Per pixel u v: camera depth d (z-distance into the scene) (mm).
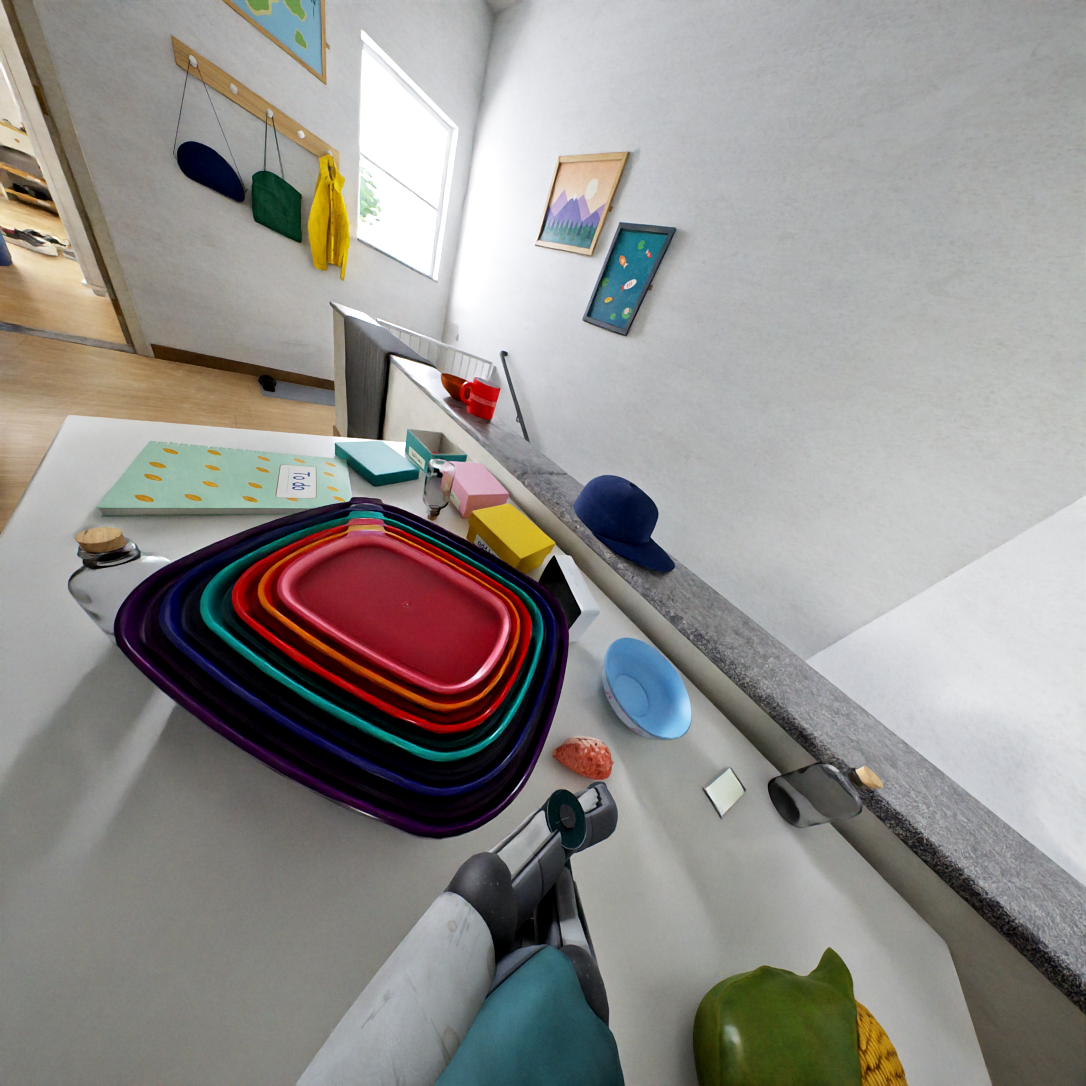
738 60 1026
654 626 440
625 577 450
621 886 198
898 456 908
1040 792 391
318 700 150
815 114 920
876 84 829
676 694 321
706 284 1199
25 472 925
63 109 1204
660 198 1271
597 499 495
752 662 377
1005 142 708
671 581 469
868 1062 143
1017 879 267
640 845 221
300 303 2023
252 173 1588
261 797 167
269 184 1603
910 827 270
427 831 131
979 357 781
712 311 1199
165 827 147
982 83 717
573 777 240
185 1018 115
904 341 866
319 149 1664
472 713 180
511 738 180
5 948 112
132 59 1230
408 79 1726
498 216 1990
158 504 274
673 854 225
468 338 2451
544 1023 57
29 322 1558
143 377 1567
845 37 854
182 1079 107
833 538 1043
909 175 814
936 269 808
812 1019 148
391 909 155
